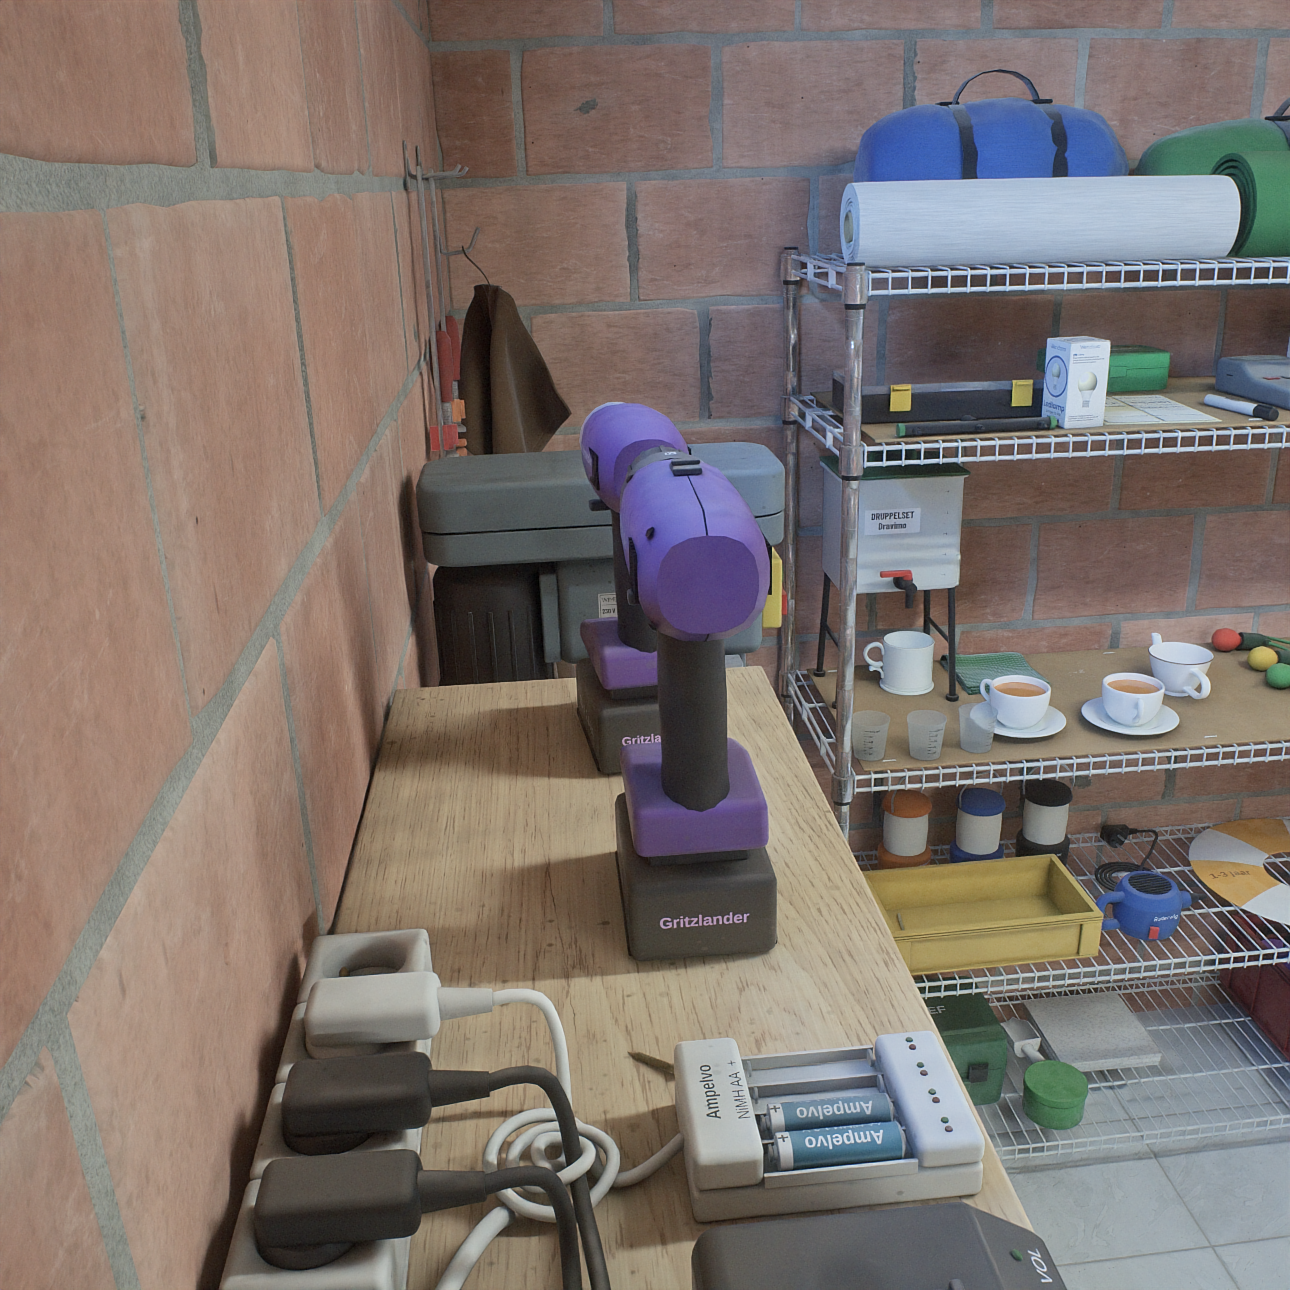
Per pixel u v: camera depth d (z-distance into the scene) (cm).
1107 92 195.2
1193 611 230.0
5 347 30.5
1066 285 161.7
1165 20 192.0
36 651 31.4
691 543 51.9
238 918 49.3
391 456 109.9
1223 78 195.9
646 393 206.2
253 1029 50.4
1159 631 230.6
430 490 110.7
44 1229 29.6
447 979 62.6
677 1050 51.8
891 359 207.8
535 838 75.9
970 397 177.2
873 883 215.9
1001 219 159.1
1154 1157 223.9
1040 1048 253.6
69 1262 30.9
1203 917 255.6
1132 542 223.7
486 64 185.9
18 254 31.5
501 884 71.0
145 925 38.2
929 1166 47.2
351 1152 45.6
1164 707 198.2
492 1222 45.9
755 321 203.5
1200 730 194.0
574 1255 43.8
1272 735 191.3
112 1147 34.1
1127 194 160.1
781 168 195.5
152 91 44.2
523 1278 45.1
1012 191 159.6
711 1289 38.7
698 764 60.3
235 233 56.1
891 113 178.9
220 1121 44.7
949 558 198.9
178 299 46.5
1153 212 160.2
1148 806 244.5
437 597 118.5
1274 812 247.8
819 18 187.7
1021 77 177.3
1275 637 233.4
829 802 237.5
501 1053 57.1
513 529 112.2
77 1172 31.9
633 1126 52.4
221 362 52.4
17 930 29.1
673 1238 46.6
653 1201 48.4
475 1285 44.8
